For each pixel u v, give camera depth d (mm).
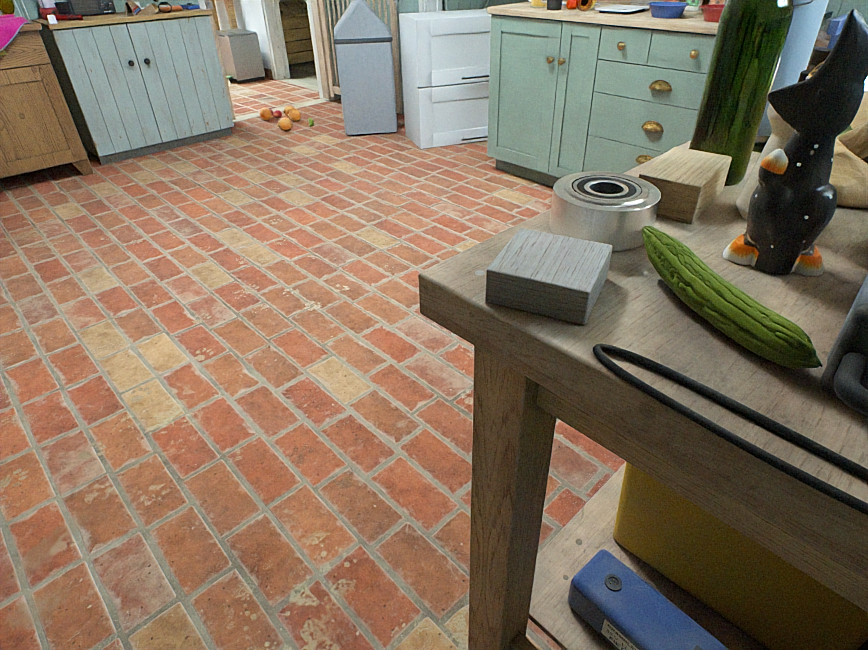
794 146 480
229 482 1407
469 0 3920
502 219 2695
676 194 606
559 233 580
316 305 2086
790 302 479
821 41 1886
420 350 1848
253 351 1860
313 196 2979
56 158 3153
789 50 737
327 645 1078
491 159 3428
